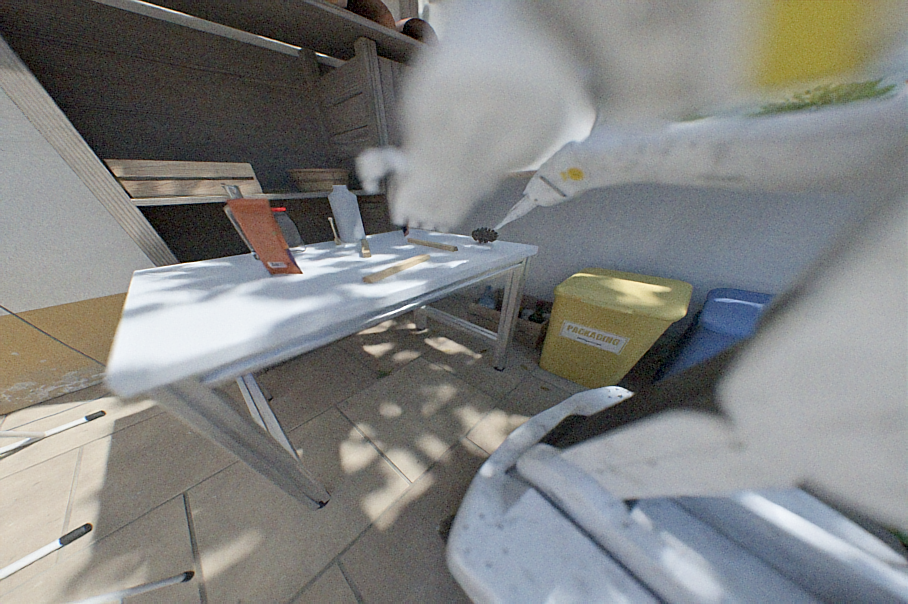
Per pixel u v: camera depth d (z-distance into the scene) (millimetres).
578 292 830
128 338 337
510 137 117
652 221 977
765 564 349
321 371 1163
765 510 334
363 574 550
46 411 990
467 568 335
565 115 105
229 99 1007
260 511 663
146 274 601
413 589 527
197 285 521
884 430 124
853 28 58
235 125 1051
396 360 1222
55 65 745
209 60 931
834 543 302
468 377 1101
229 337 332
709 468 229
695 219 896
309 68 1095
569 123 110
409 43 878
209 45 916
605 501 340
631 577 336
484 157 133
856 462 136
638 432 268
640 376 1078
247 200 462
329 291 471
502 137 118
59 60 746
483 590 319
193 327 360
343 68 988
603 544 352
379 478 730
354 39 901
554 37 92
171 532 627
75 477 759
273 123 1129
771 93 79
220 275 579
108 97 826
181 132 962
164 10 832
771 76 74
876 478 133
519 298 879
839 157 212
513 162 134
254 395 802
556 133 113
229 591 532
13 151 766
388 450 806
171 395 310
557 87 94
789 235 779
